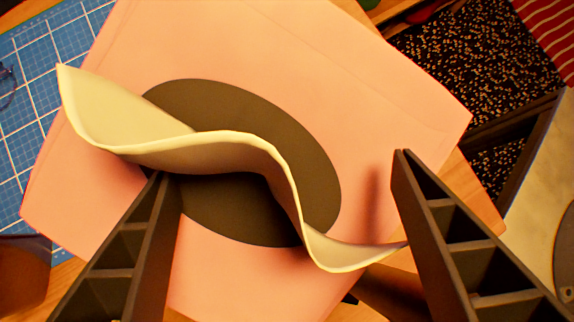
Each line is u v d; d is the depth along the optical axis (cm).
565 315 6.3
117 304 8.6
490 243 7.9
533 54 151.5
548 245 53.0
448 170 47.6
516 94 147.9
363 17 50.0
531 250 52.7
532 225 53.3
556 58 151.1
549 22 154.1
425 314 15.2
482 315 6.9
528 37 152.6
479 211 47.1
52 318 7.1
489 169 142.3
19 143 44.5
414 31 148.7
